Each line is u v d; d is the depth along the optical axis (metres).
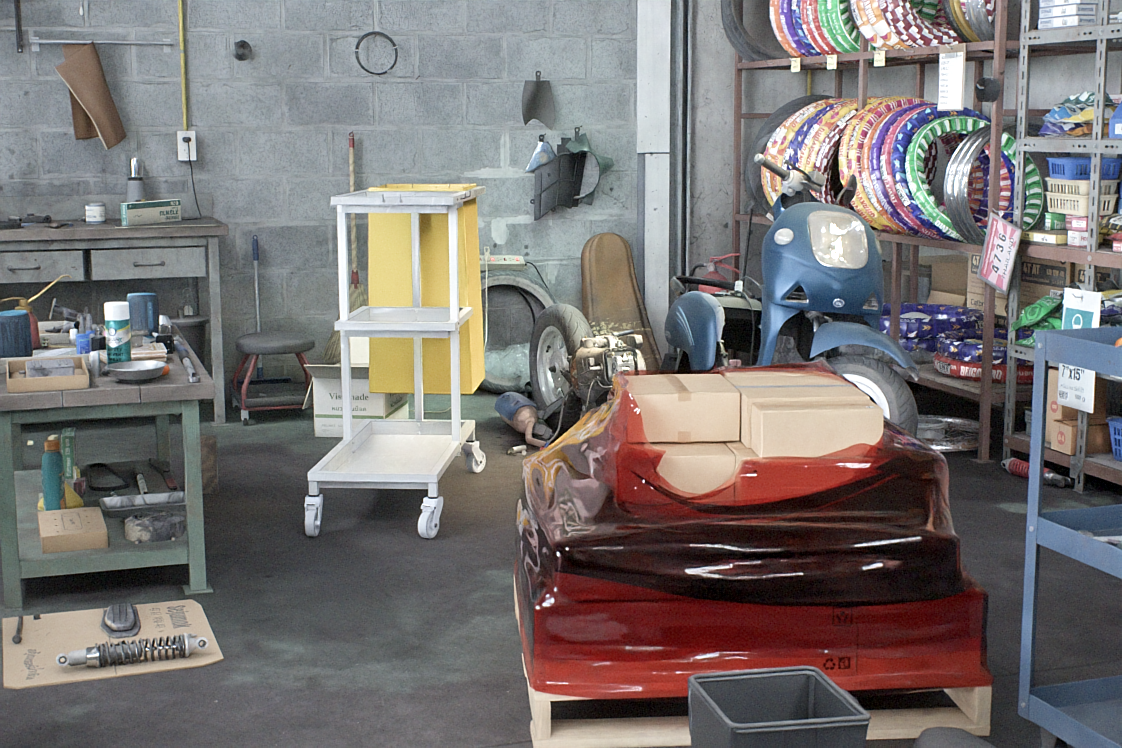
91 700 3.224
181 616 3.753
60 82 6.306
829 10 6.096
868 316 5.091
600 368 5.452
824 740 2.452
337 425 5.907
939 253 7.463
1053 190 5.267
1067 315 4.943
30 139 6.303
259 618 3.754
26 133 6.295
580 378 5.511
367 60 6.690
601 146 7.090
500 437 5.898
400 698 3.229
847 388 3.418
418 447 5.062
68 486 4.361
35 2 6.229
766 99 7.319
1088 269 4.888
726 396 3.363
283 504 4.875
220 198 6.580
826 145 6.160
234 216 6.610
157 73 6.422
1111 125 4.759
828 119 6.225
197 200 6.541
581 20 6.969
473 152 6.902
